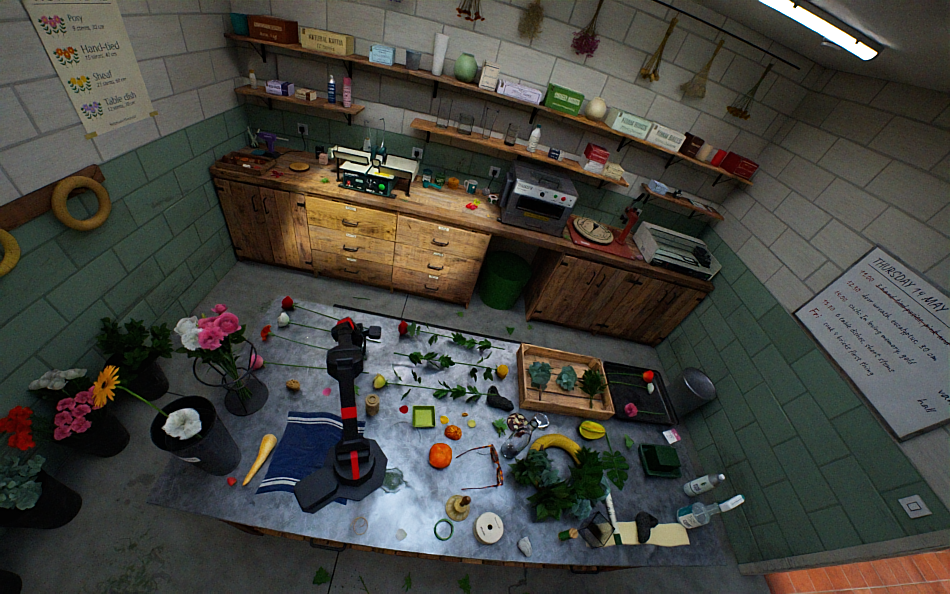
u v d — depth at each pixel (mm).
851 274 1558
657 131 2088
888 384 1313
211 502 831
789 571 1653
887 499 1225
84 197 1301
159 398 1752
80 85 1158
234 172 2075
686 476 1241
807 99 1937
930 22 798
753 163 2165
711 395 2321
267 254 2585
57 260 1240
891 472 1237
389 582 1442
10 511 1103
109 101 1297
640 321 2870
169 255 1904
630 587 1629
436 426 1175
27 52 954
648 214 2759
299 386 1127
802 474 1610
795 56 1807
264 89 2123
